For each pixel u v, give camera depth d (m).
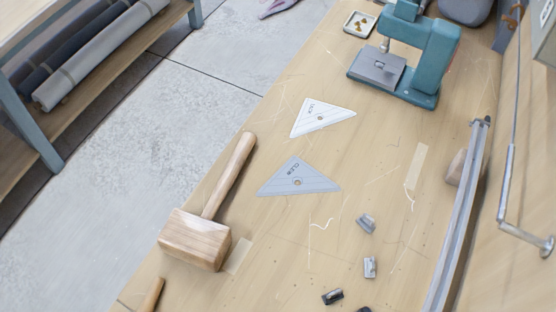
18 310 1.369
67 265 1.508
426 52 0.819
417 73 0.876
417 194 0.769
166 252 0.675
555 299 0.315
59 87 1.696
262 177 0.789
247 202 0.755
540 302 0.344
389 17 0.803
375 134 0.857
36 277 1.464
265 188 0.770
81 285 1.461
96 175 1.774
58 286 1.450
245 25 2.440
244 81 2.142
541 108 0.585
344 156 0.821
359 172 0.798
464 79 0.972
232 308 0.635
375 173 0.797
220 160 0.811
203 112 2.007
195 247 0.637
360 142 0.843
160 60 2.246
